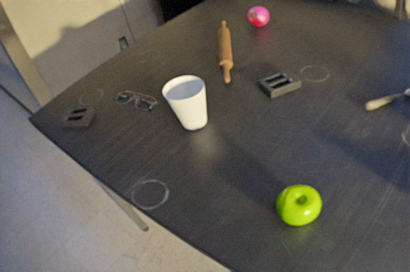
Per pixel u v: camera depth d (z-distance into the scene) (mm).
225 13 1237
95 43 1924
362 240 540
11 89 2412
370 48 946
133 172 745
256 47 1027
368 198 599
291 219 546
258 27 1119
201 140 783
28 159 2120
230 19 1193
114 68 1076
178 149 774
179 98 804
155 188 705
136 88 971
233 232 603
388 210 570
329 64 914
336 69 893
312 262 531
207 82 935
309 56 954
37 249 1588
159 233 1589
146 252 1520
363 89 819
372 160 661
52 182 1934
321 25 1078
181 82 781
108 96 968
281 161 703
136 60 1087
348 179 640
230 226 614
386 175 627
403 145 671
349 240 546
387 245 519
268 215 617
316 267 522
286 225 595
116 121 881
